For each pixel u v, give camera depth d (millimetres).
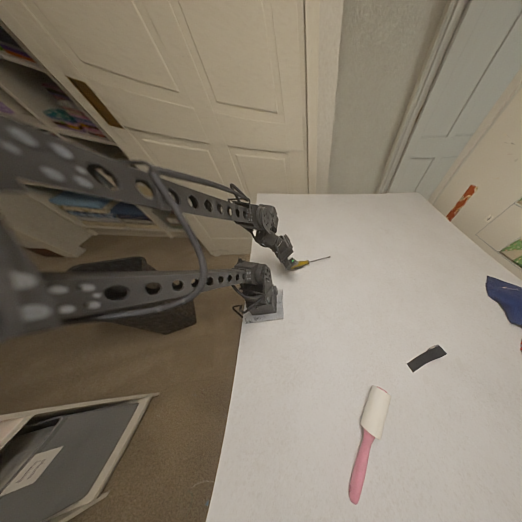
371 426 363
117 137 1010
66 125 1221
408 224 965
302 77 920
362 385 451
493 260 816
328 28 814
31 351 1174
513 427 436
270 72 874
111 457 879
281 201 1006
